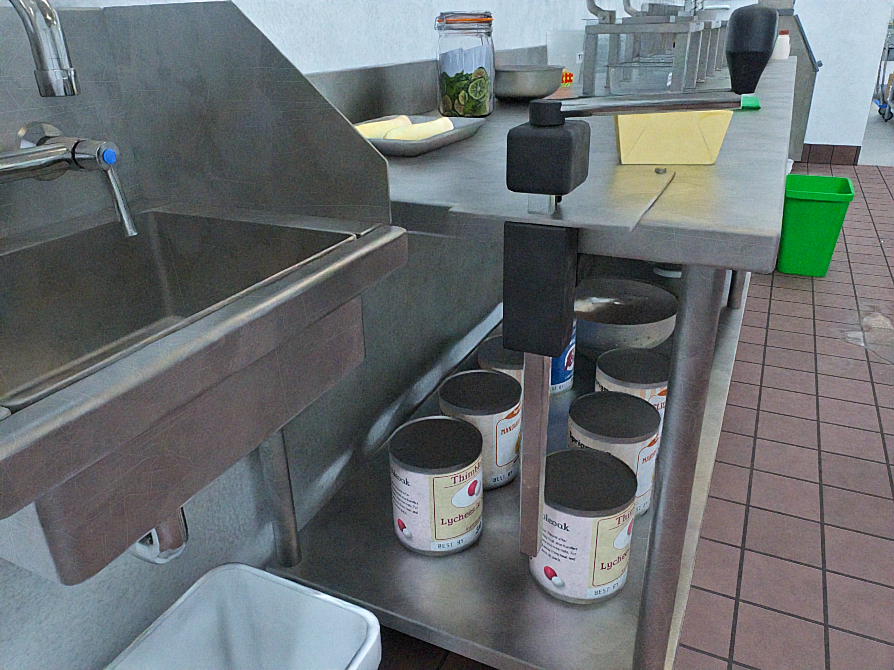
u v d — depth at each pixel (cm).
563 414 152.0
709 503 162.7
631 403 121.6
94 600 85.2
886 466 174.1
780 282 295.7
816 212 288.6
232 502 106.6
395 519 115.0
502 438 124.1
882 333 246.2
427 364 164.8
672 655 93.8
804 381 215.5
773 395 208.1
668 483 73.9
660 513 76.0
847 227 369.2
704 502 123.3
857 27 485.3
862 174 489.5
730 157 86.6
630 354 139.5
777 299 278.1
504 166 84.8
